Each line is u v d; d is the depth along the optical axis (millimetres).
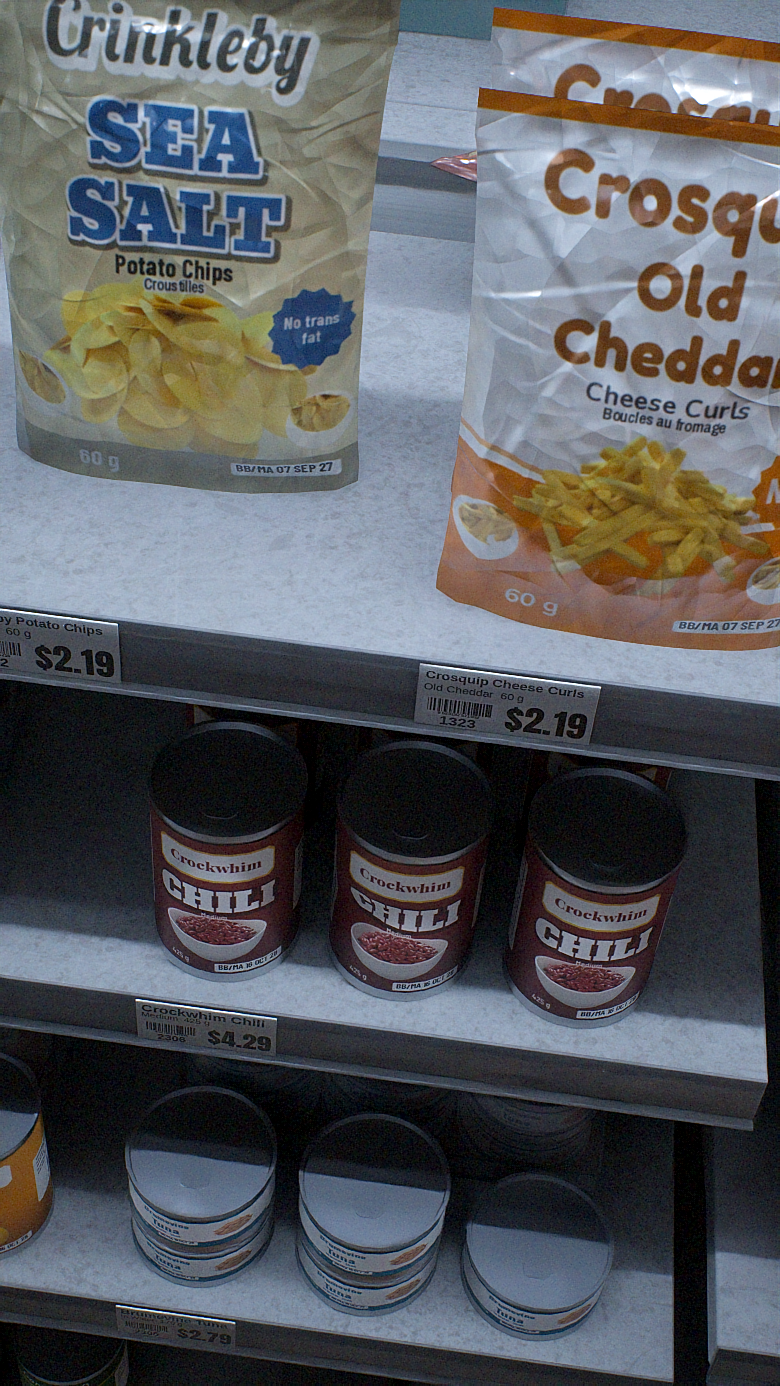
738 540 627
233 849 780
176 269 646
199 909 813
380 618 677
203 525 710
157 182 626
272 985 852
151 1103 989
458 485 650
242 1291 1001
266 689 681
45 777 939
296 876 829
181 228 637
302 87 608
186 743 816
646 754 677
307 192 628
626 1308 1010
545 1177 1022
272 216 632
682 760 676
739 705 657
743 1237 992
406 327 825
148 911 880
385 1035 839
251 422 691
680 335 576
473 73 1024
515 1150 1040
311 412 694
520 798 952
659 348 580
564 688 658
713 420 593
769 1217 1002
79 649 674
